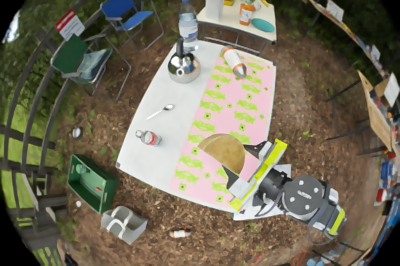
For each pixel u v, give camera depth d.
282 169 0.630
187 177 0.493
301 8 1.727
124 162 0.503
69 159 1.108
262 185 0.230
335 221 0.144
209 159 0.513
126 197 1.063
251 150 0.297
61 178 0.984
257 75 0.623
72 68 0.866
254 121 0.557
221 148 0.277
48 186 0.804
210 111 0.567
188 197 0.472
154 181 0.487
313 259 0.685
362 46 0.940
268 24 0.761
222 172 0.499
